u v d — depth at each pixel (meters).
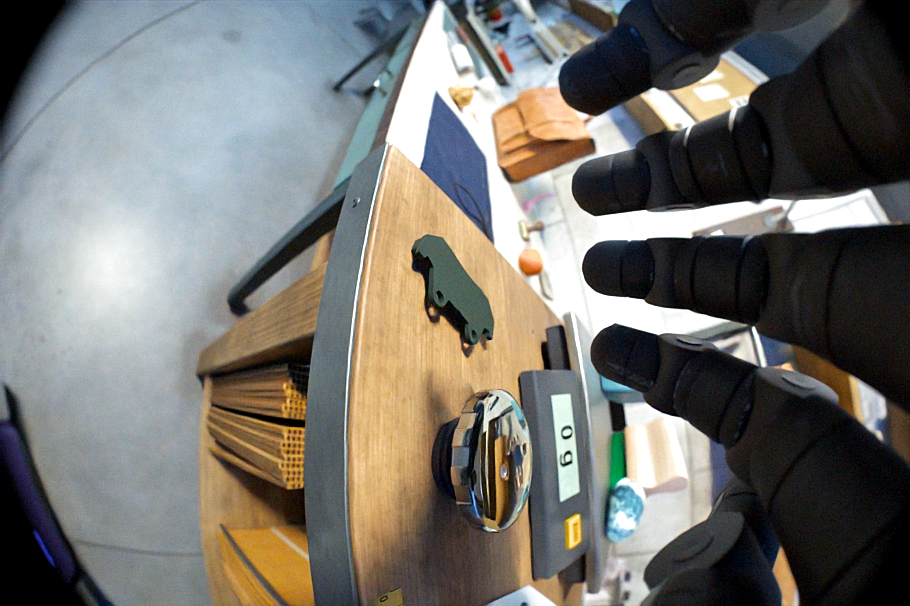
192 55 0.533
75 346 0.239
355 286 0.122
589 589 0.187
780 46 0.704
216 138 0.689
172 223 0.547
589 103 0.066
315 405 0.110
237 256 0.749
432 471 0.124
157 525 0.279
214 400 0.427
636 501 0.247
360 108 1.502
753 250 0.054
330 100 1.271
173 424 0.444
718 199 0.059
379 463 0.101
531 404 0.233
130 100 0.352
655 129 0.802
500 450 0.117
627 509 0.238
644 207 0.086
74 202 0.241
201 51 0.566
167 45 0.416
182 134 0.562
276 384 0.265
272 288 0.851
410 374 0.134
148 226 0.473
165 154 0.513
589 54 0.056
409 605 0.078
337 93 1.330
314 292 0.224
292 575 0.291
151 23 0.308
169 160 0.528
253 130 0.838
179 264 0.562
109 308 0.348
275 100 0.940
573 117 0.673
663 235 0.786
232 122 0.748
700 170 0.058
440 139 0.440
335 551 0.076
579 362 0.293
